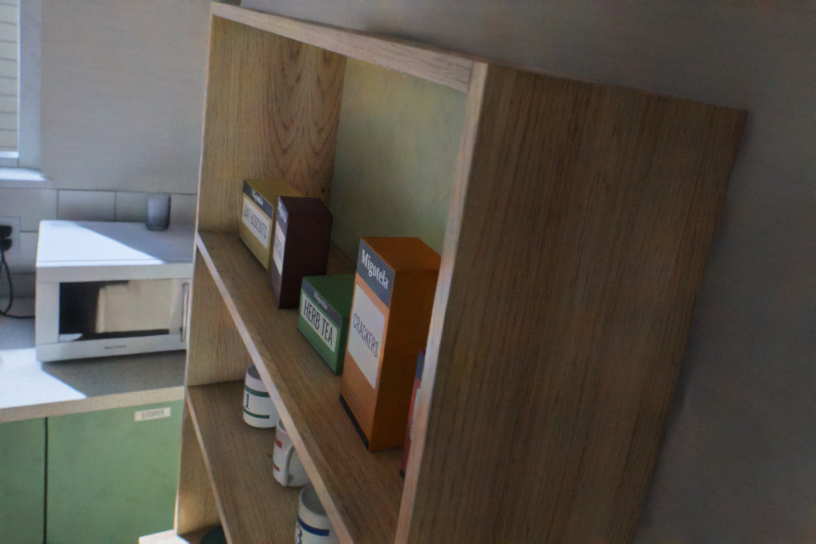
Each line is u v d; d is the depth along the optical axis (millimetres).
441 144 897
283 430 992
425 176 935
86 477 1635
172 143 2070
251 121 1143
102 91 1926
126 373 1677
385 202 1049
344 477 601
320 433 658
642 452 569
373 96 1096
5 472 1530
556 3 738
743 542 528
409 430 604
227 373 1256
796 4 497
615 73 658
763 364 515
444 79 413
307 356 802
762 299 517
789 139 500
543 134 407
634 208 472
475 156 384
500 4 833
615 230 468
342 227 1207
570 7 718
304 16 1510
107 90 1933
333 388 743
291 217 883
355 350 681
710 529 554
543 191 421
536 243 431
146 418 1671
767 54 516
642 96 444
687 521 575
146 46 1954
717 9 556
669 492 592
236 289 950
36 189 1904
